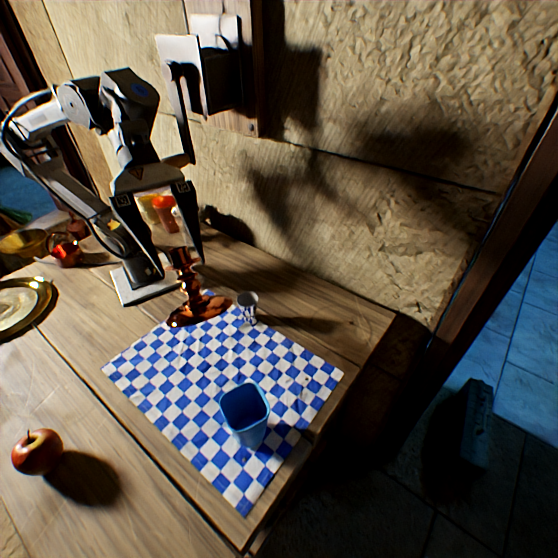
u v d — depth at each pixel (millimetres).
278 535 1067
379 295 718
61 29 925
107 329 672
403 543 1044
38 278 789
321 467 1218
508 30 364
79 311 713
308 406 534
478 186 476
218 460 475
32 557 397
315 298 725
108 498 443
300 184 687
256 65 561
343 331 652
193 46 502
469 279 566
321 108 563
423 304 658
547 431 1297
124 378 582
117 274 791
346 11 456
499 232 493
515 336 1656
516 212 463
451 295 604
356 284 745
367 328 656
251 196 806
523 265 562
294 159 663
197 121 796
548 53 356
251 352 618
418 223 564
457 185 498
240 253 861
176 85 540
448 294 606
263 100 609
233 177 809
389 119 500
